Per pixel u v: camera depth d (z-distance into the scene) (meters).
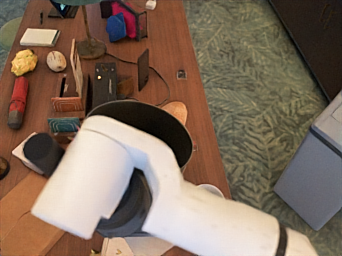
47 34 1.431
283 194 1.939
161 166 0.333
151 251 0.552
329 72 2.422
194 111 1.193
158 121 0.820
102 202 0.327
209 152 1.075
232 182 2.041
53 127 1.027
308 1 2.643
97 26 1.517
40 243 0.821
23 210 0.869
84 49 1.365
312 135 1.552
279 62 2.862
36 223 0.854
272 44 3.034
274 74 2.751
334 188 1.579
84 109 1.112
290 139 2.294
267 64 2.835
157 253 0.552
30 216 0.866
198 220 0.318
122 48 1.418
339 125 1.451
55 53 1.258
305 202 1.805
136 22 1.383
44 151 0.337
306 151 1.630
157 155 0.338
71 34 1.466
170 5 1.673
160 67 1.348
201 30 3.127
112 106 0.800
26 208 0.874
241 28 3.183
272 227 0.326
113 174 0.336
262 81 2.685
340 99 1.459
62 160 0.335
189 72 1.337
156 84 1.279
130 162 0.367
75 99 1.066
